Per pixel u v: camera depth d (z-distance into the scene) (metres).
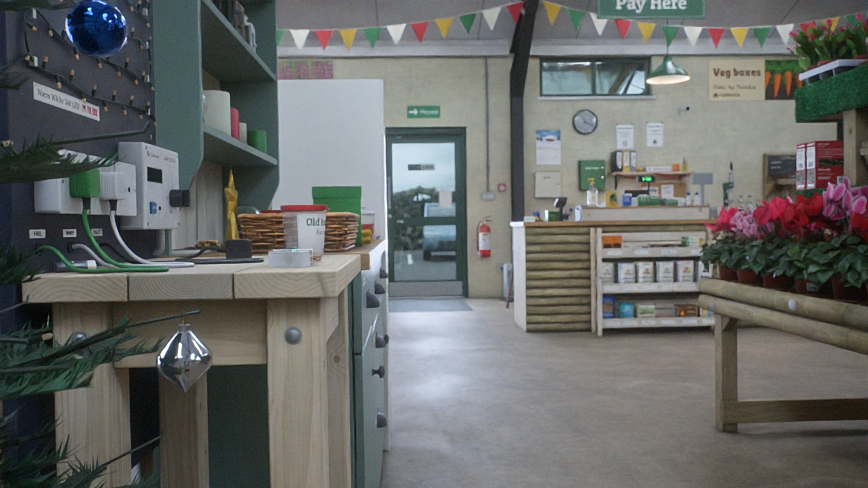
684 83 8.804
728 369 3.079
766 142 8.862
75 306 0.910
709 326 5.936
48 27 0.957
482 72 8.699
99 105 1.129
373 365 1.961
